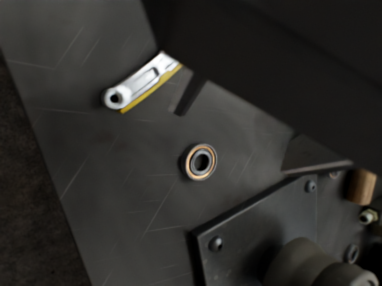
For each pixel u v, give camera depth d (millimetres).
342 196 367
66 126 152
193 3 51
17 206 933
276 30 51
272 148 260
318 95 59
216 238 220
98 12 149
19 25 131
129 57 164
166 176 197
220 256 232
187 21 56
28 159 922
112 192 176
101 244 179
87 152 161
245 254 251
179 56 66
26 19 132
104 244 180
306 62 53
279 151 267
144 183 188
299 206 288
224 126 219
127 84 157
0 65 828
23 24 131
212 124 211
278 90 63
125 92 157
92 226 173
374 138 64
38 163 942
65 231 1045
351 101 57
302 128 72
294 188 275
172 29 59
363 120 60
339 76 53
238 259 247
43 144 147
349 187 359
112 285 190
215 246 218
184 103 115
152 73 167
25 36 133
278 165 271
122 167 176
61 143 152
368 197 350
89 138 160
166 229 207
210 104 206
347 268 212
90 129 159
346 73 53
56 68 143
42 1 134
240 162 238
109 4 151
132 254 195
